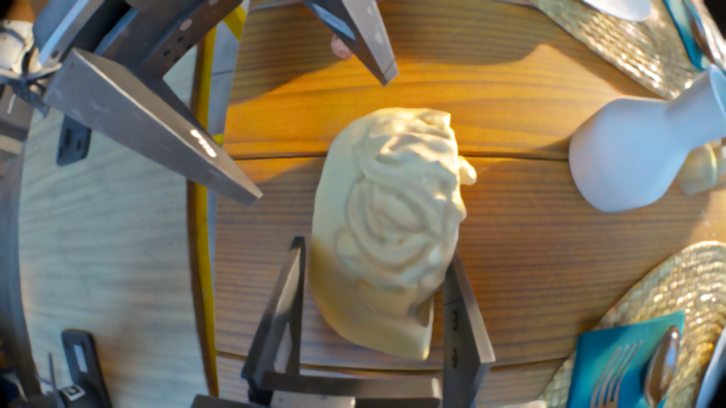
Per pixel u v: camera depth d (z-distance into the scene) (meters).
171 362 0.262
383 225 0.146
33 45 0.183
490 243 0.182
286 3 0.223
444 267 0.135
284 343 0.115
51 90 0.062
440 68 0.199
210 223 1.005
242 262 0.198
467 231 0.185
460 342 0.112
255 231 0.199
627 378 0.145
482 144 0.190
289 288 0.127
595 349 0.153
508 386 0.169
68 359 0.268
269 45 0.216
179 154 0.105
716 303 0.141
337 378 0.090
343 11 0.108
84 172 0.304
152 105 0.097
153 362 0.264
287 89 0.209
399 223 0.147
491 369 0.174
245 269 0.197
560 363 0.167
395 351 0.152
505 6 0.200
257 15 0.222
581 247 0.174
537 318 0.173
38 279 0.301
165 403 0.257
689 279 0.151
